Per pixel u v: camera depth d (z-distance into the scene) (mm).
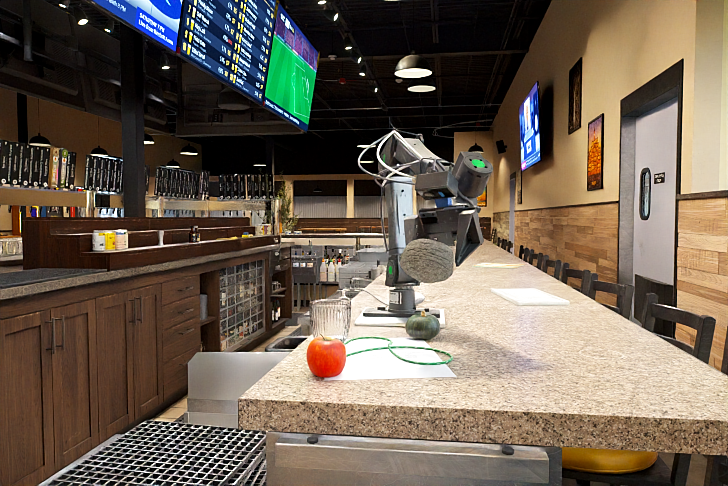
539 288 2005
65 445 2781
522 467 719
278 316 6598
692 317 1685
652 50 3967
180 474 1030
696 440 709
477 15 9168
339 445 757
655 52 3910
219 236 5097
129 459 1075
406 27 10265
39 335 2600
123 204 4599
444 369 940
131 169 4570
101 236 3200
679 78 3475
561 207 6957
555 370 933
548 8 8063
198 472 1023
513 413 740
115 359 3199
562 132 7046
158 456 1087
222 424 1812
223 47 4215
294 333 6405
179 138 21209
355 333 1234
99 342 3037
